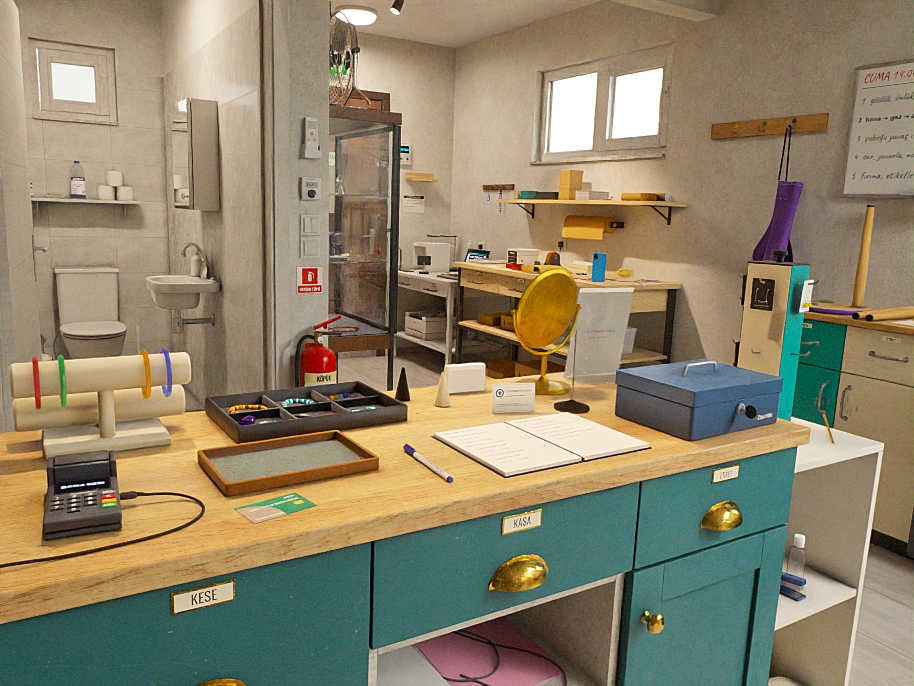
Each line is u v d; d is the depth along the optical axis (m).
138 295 5.139
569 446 1.142
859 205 3.267
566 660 1.282
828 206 3.392
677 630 1.255
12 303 2.548
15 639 0.700
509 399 1.348
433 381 5.394
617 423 1.306
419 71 5.963
